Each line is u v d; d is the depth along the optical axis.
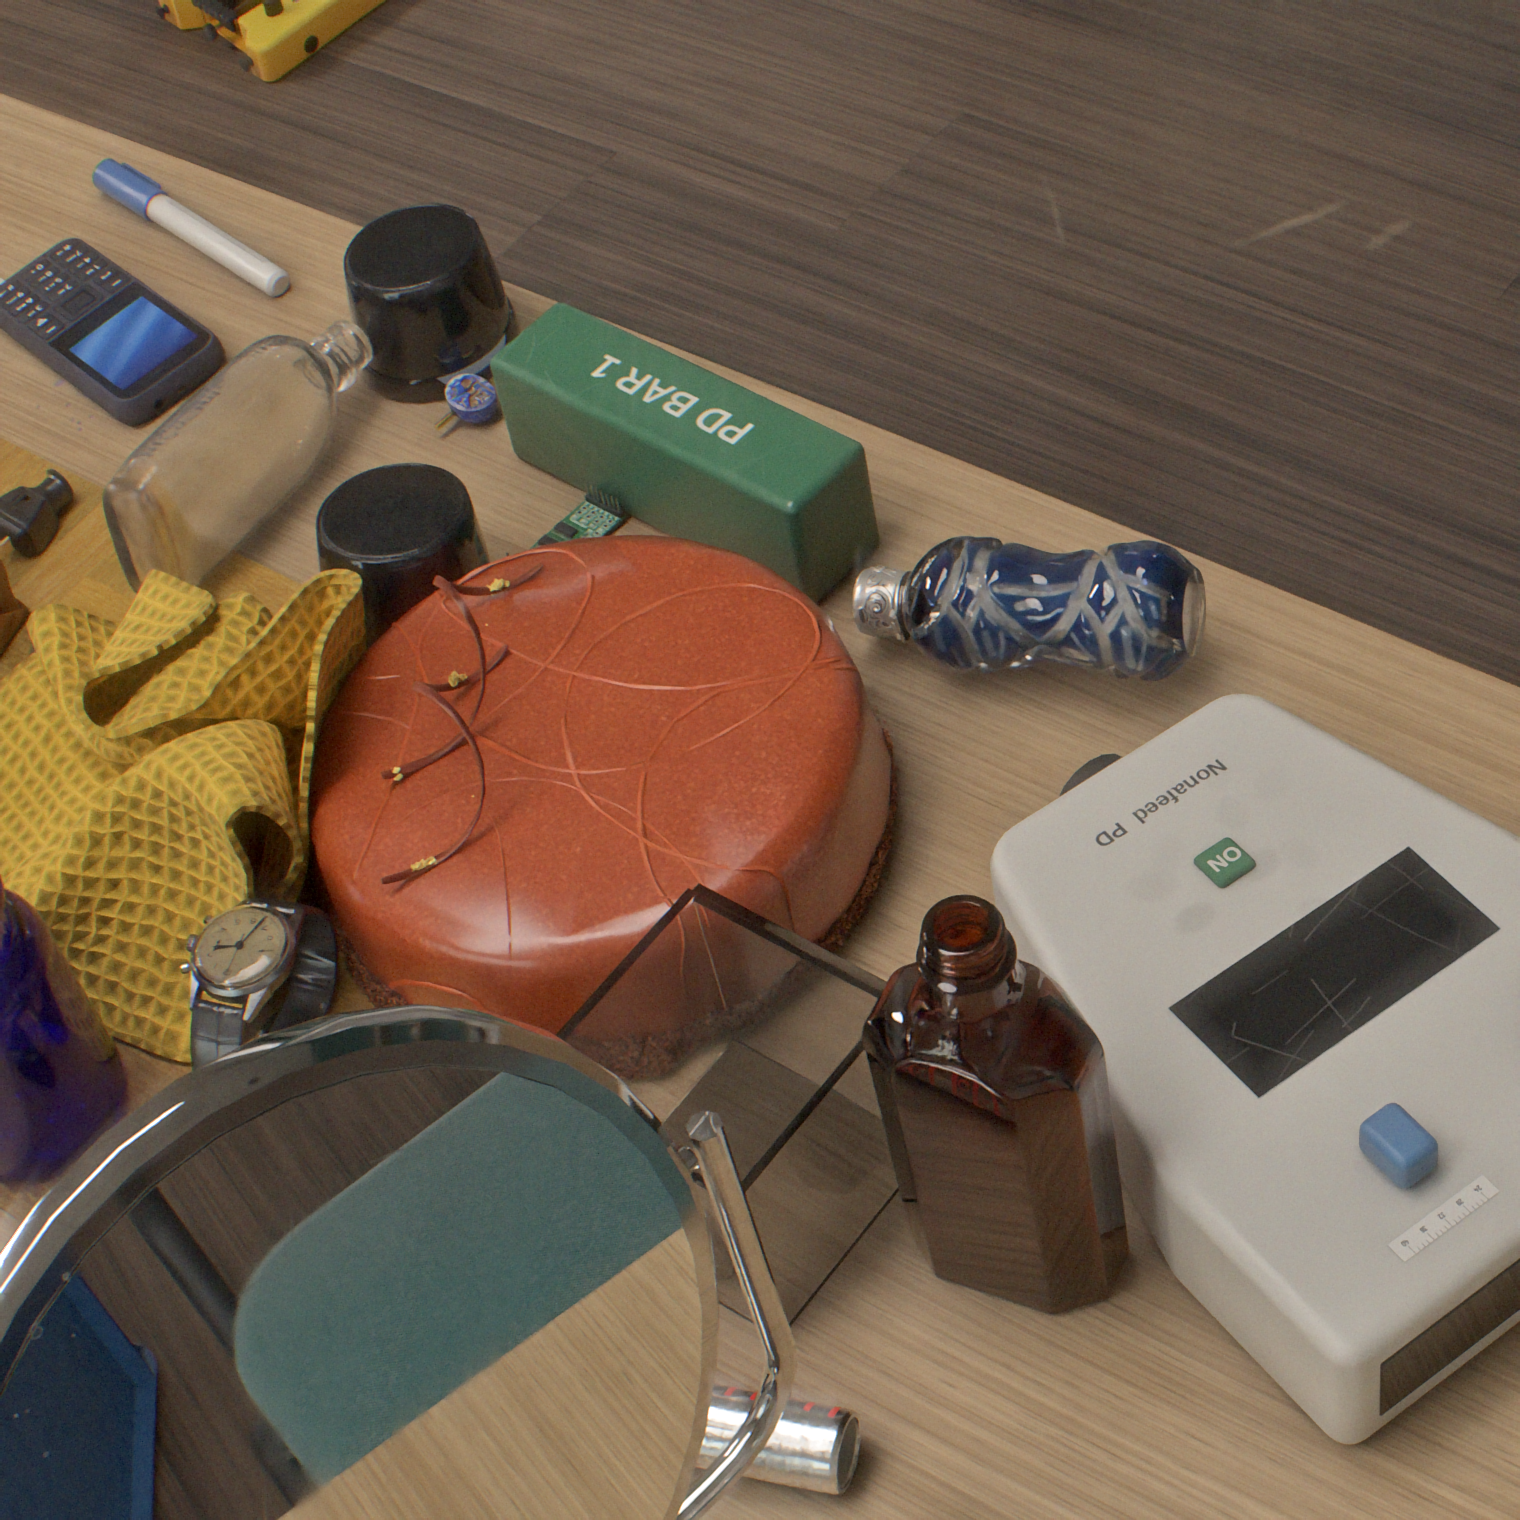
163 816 0.834
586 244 2.236
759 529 0.949
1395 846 0.841
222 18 2.374
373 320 1.006
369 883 0.825
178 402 1.036
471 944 0.814
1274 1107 0.785
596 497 0.995
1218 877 0.830
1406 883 0.832
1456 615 1.995
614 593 0.896
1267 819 0.846
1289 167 2.296
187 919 0.845
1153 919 0.823
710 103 2.350
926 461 1.014
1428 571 2.020
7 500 0.978
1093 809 0.847
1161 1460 0.781
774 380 2.135
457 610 0.892
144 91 2.387
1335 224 2.252
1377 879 0.833
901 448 1.018
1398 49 2.399
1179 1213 0.774
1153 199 2.269
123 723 0.855
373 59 2.403
